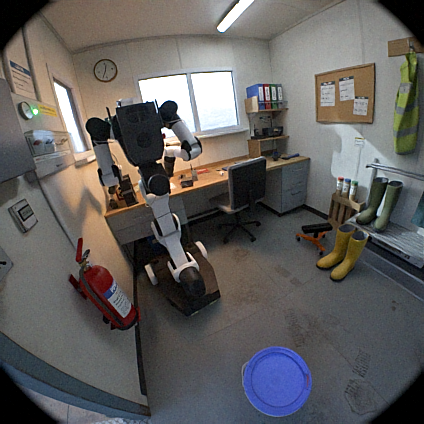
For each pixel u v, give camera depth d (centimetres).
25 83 51.1
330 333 88.2
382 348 68.8
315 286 122.2
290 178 194.5
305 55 141.4
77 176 99.4
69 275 62.1
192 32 140.3
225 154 216.2
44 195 60.3
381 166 112.0
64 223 67.8
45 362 30.7
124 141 77.6
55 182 71.4
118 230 142.4
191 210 228.9
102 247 108.8
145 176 86.6
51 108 68.3
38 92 60.4
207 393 72.3
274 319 106.7
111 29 102.6
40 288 43.0
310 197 211.5
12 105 35.5
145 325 115.3
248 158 212.0
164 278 136.1
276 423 53.9
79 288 63.2
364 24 80.5
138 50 135.1
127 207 138.1
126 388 60.4
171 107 90.6
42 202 57.9
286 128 210.3
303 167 196.2
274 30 148.2
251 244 182.7
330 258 131.8
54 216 64.4
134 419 57.1
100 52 122.8
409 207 103.9
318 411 53.8
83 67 122.7
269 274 143.0
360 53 95.9
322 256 147.7
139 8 87.5
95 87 135.0
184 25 124.7
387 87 90.6
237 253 174.0
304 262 146.5
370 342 74.6
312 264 142.3
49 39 71.4
